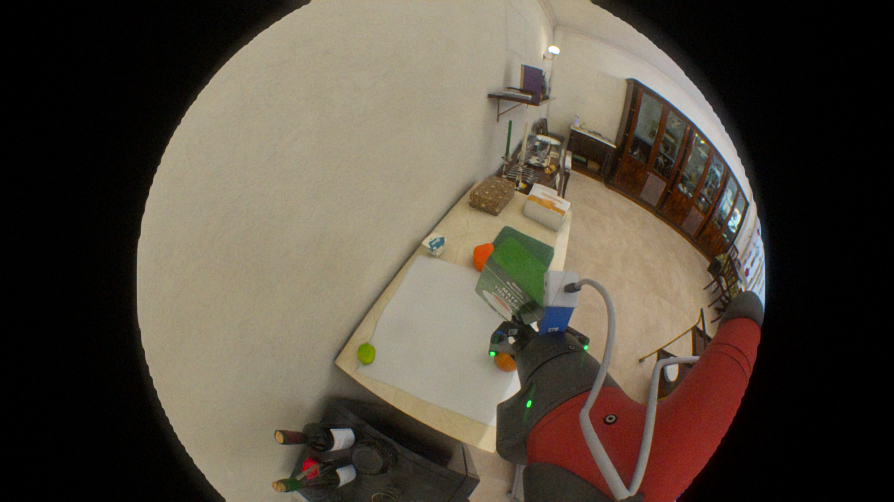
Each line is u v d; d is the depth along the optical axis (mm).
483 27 352
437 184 713
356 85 246
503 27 423
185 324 112
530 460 90
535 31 700
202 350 147
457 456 592
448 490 365
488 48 478
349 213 422
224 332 201
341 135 298
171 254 74
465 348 551
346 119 284
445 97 491
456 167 781
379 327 587
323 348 487
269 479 249
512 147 1432
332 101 231
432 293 647
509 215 845
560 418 95
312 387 471
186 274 112
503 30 443
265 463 259
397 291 653
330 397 565
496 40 472
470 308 616
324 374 513
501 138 1116
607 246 1975
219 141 93
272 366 325
